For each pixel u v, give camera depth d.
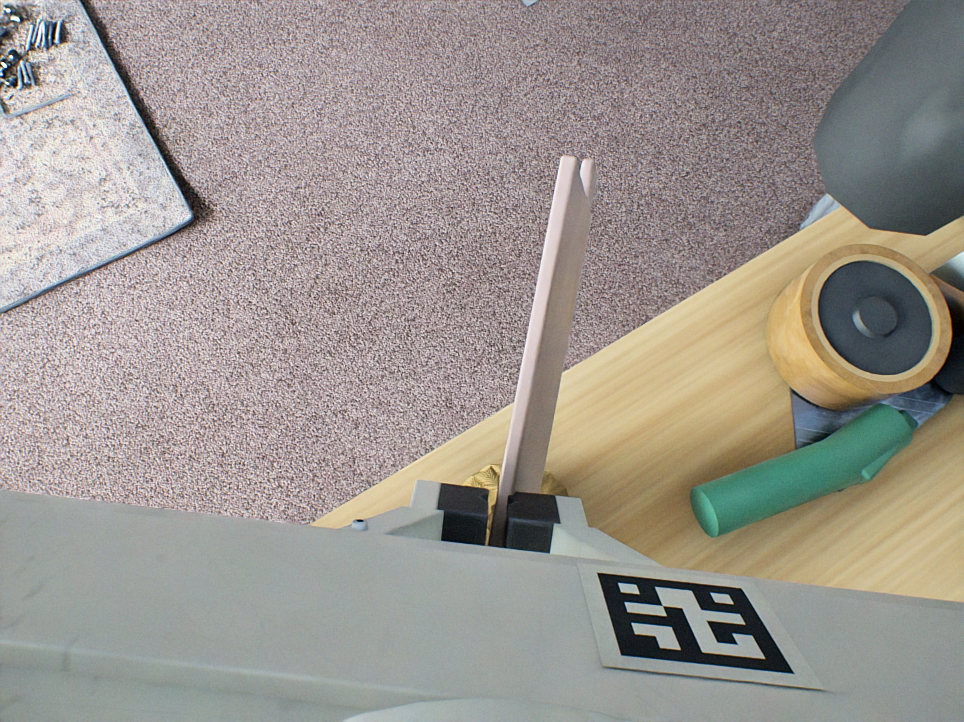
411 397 1.270
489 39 1.463
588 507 0.521
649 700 0.087
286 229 1.330
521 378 0.165
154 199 1.316
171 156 1.348
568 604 0.104
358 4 1.460
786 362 0.540
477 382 1.286
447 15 1.470
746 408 0.549
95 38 1.388
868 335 0.515
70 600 0.094
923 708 0.091
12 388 1.222
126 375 1.242
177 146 1.354
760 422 0.547
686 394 0.548
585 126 1.431
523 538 0.153
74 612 0.091
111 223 1.299
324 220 1.340
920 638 0.105
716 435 0.542
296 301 1.297
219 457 1.220
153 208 1.312
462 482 0.519
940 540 0.535
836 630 0.105
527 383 0.165
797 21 1.532
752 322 0.567
